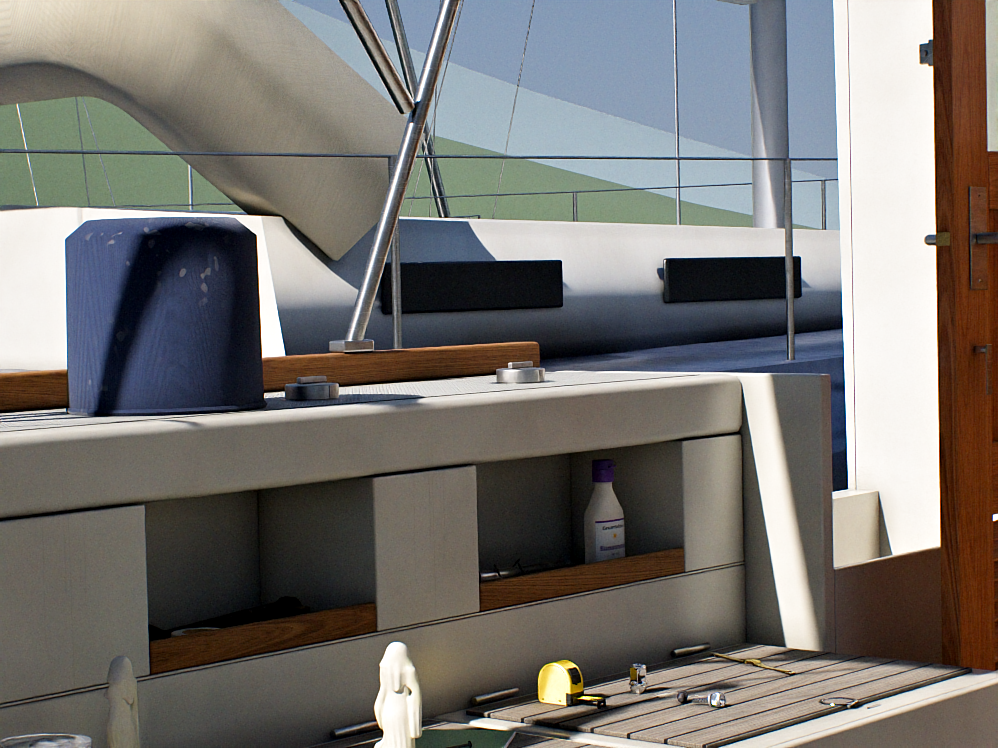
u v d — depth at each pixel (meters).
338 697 2.553
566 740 2.474
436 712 2.677
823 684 2.771
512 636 2.780
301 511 2.674
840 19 4.168
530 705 2.681
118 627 2.312
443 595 2.684
